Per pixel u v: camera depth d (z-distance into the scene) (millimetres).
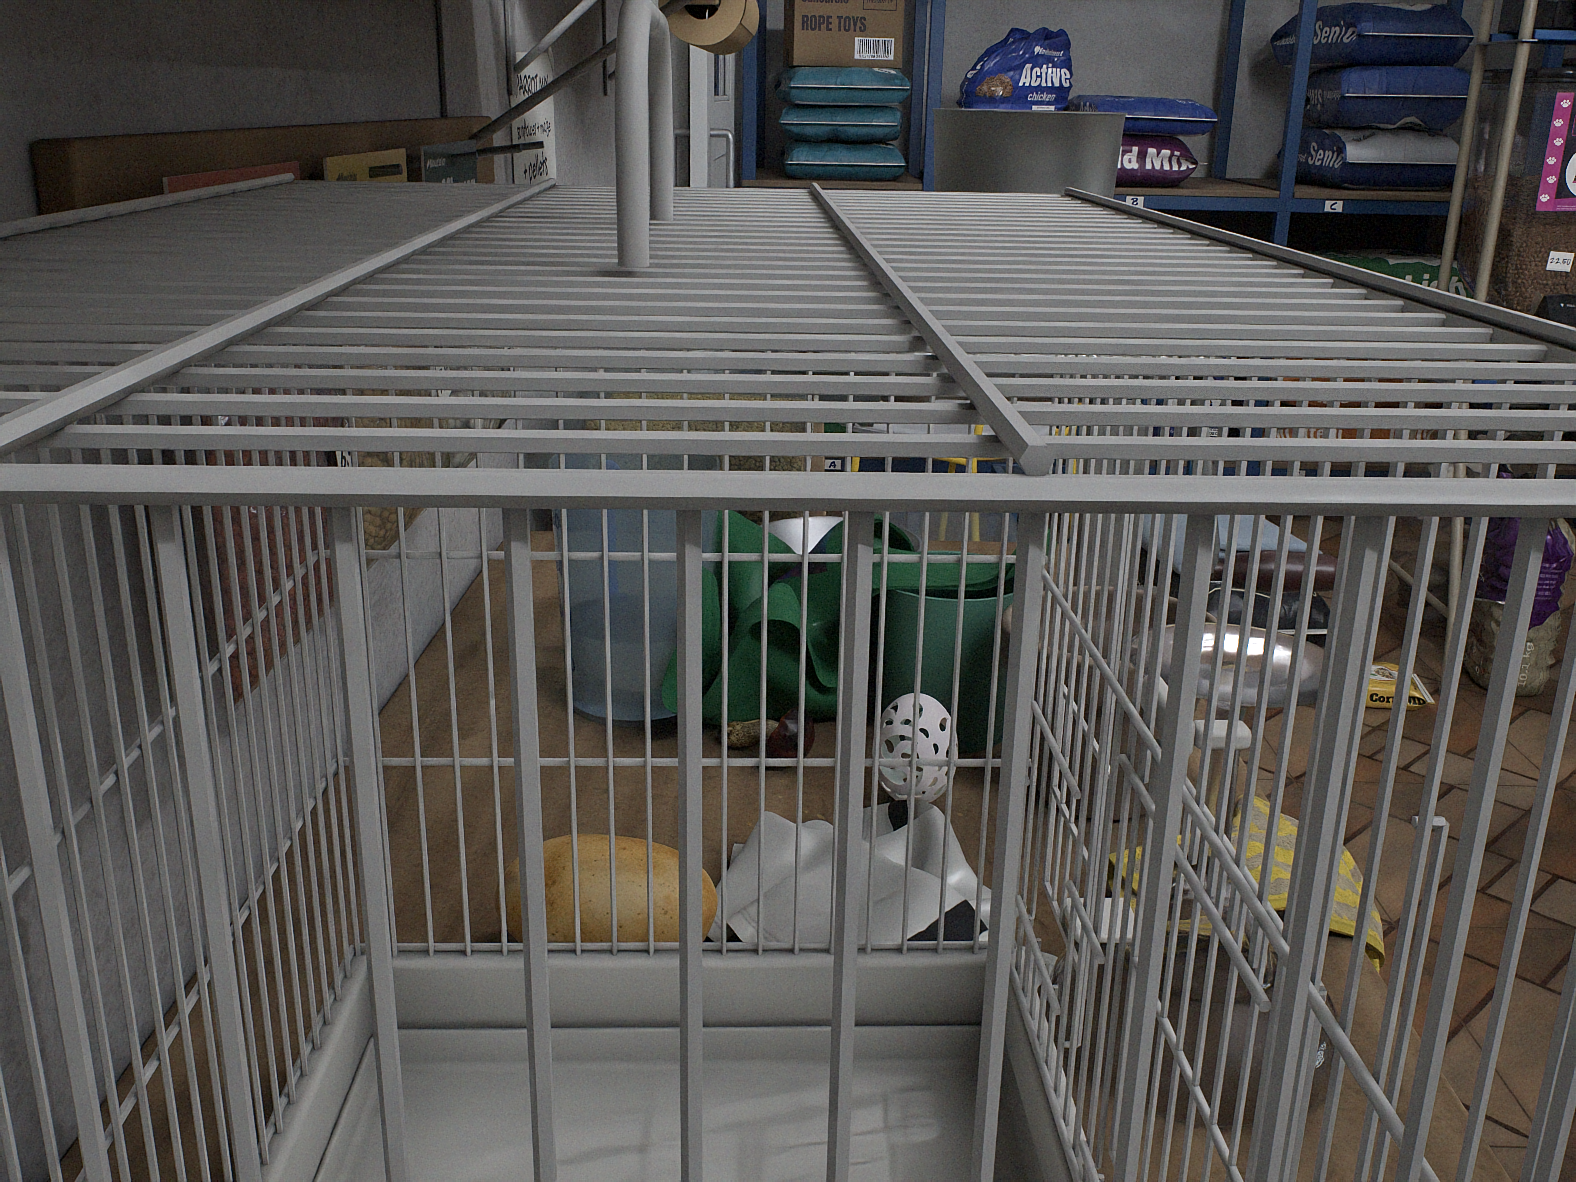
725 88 3553
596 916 574
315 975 597
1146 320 202
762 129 4806
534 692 115
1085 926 410
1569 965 176
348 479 106
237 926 396
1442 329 191
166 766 597
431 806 740
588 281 224
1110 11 4819
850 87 4116
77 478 105
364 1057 511
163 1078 347
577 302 199
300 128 691
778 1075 531
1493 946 2217
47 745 503
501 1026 531
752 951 533
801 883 624
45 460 284
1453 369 164
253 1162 129
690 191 429
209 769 117
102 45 529
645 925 575
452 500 107
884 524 478
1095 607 781
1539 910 2320
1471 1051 1968
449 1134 497
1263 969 301
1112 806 394
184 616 112
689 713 116
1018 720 117
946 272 252
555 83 1006
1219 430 305
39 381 145
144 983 582
